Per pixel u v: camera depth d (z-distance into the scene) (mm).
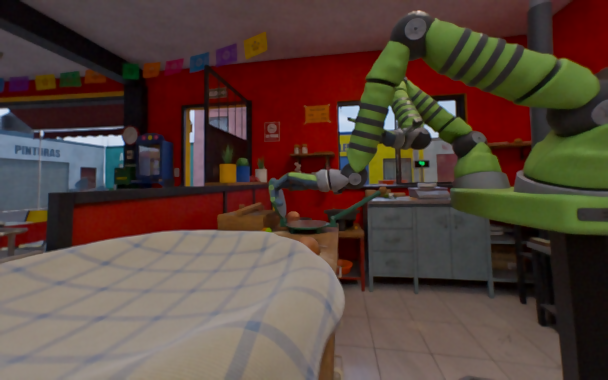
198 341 124
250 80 3104
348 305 2024
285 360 131
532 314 1872
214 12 2199
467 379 968
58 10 2197
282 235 1025
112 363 135
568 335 754
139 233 755
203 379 108
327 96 2946
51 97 3629
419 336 1609
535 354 1460
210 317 181
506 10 2265
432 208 2210
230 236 390
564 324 765
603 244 643
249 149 3062
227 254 341
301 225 1074
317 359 152
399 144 760
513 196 575
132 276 283
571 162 486
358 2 2103
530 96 500
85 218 600
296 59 3025
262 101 3068
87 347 158
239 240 375
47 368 138
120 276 282
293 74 3022
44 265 277
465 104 2731
